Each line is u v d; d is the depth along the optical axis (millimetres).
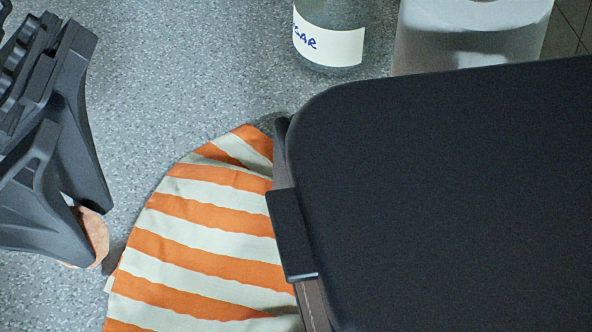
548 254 502
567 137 559
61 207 513
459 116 569
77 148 546
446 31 718
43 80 475
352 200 524
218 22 1150
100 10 1160
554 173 540
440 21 715
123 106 1052
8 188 507
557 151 551
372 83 586
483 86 586
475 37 713
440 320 474
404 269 494
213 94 1067
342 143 552
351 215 517
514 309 479
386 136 557
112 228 940
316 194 526
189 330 859
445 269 494
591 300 483
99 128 1029
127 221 946
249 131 1019
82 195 575
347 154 547
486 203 524
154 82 1078
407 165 542
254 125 1037
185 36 1132
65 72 506
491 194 529
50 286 893
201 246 912
